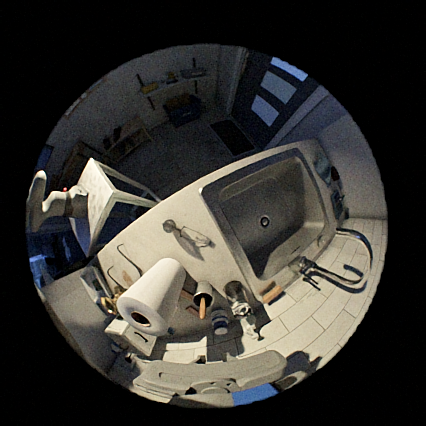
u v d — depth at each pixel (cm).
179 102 87.4
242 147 120.1
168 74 32.7
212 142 120.2
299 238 46.1
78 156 48.6
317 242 37.3
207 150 121.1
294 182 47.0
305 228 48.9
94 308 34.3
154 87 42.7
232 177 35.6
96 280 37.5
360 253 13.8
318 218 40.4
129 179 73.6
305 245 38.9
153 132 117.9
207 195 36.0
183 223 36.8
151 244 37.2
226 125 117.5
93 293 38.0
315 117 25.9
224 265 37.7
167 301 19.1
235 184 38.5
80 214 31.1
